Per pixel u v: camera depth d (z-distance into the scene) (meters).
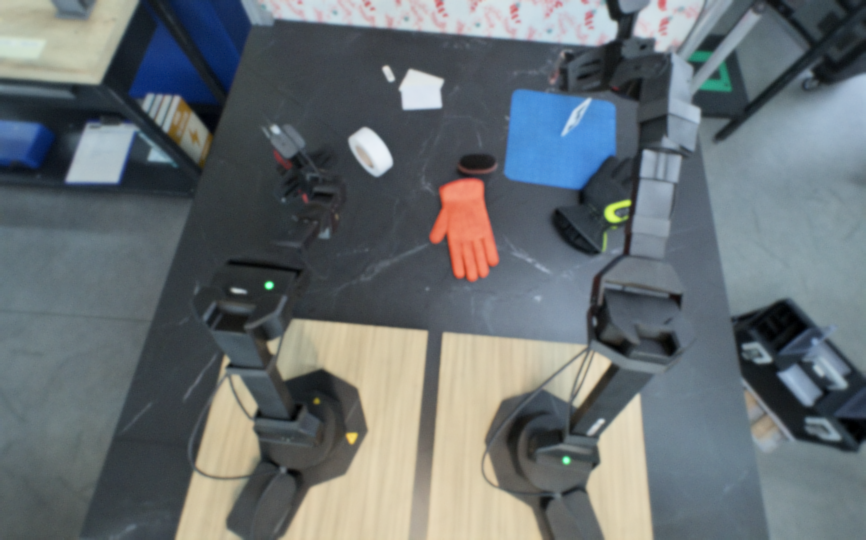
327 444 0.659
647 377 0.439
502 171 0.960
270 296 0.414
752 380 1.521
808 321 1.415
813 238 1.852
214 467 0.715
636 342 0.403
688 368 0.809
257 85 1.031
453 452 0.734
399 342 0.801
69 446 1.468
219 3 1.402
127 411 0.753
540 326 0.831
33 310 1.637
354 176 0.944
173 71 1.660
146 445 0.733
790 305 1.434
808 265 1.804
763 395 1.511
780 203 1.913
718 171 1.967
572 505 0.662
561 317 0.839
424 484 0.724
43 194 1.822
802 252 1.826
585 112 1.026
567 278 0.870
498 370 0.787
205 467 0.714
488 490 0.714
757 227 1.864
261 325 0.419
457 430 0.747
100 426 1.494
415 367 0.785
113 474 0.716
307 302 0.835
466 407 0.762
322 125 0.993
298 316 0.824
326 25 1.111
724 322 0.845
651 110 0.468
